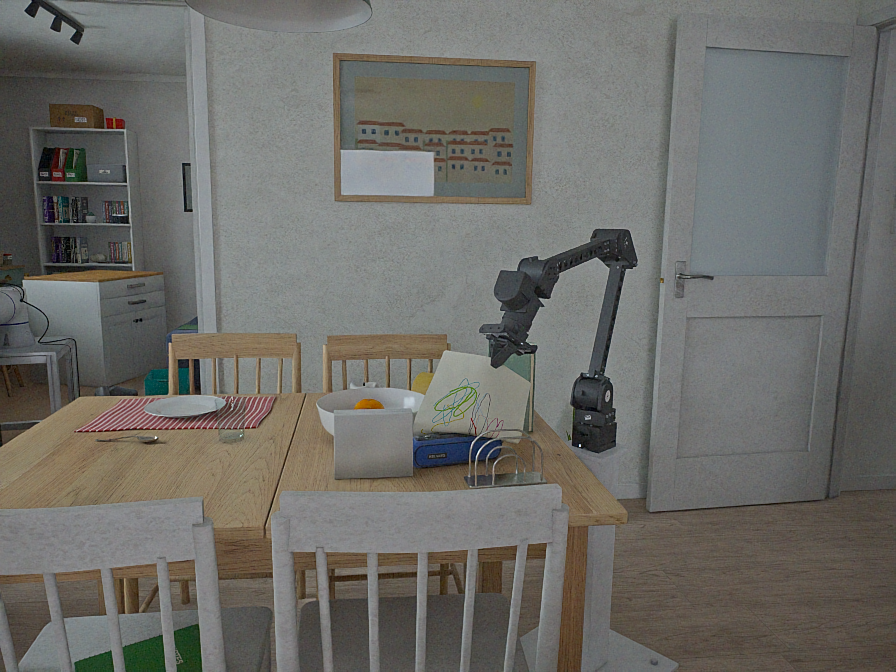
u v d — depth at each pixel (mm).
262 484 1252
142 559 853
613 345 2978
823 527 2830
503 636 1297
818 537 2738
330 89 2667
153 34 4849
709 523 2852
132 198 6175
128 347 5179
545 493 915
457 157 2757
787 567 2495
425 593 931
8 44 5192
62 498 1178
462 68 2703
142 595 2252
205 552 866
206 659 911
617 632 2085
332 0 1468
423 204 2782
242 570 1154
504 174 2791
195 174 2685
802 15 2841
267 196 2704
